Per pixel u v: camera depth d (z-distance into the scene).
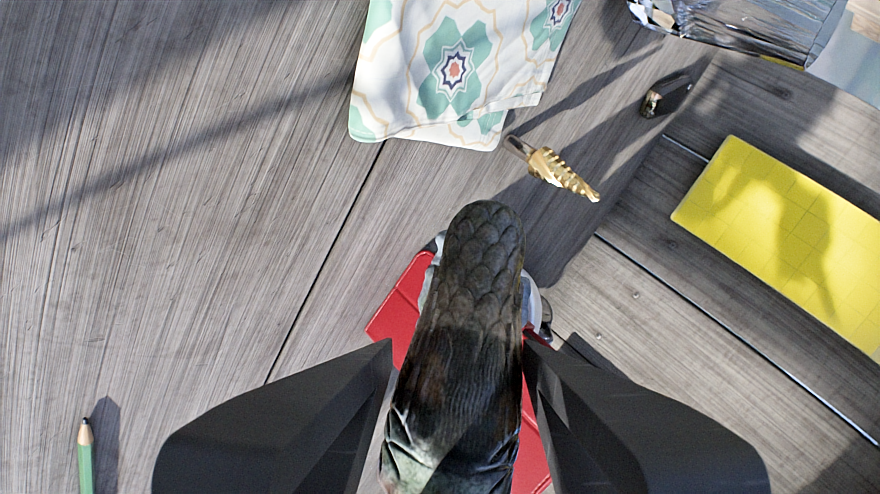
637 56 0.356
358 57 0.193
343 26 0.180
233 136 0.177
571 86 0.318
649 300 0.511
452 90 0.226
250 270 0.225
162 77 0.146
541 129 0.326
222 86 0.162
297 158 0.204
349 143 0.218
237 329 0.243
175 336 0.217
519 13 0.227
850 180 0.401
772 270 0.418
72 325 0.175
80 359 0.187
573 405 0.096
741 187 0.434
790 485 0.422
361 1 0.178
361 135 0.199
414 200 0.278
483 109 0.256
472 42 0.219
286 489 0.073
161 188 0.170
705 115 0.479
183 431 0.074
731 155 0.440
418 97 0.211
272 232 0.220
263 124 0.183
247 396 0.090
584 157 0.401
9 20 0.107
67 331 0.175
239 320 0.240
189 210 0.183
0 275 0.145
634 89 0.387
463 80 0.228
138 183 0.162
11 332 0.158
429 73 0.210
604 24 0.298
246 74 0.166
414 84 0.205
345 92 0.199
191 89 0.155
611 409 0.086
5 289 0.148
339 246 0.258
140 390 0.221
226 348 0.246
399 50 0.185
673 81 0.414
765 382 0.441
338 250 0.259
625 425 0.079
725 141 0.443
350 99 0.203
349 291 0.289
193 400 0.253
